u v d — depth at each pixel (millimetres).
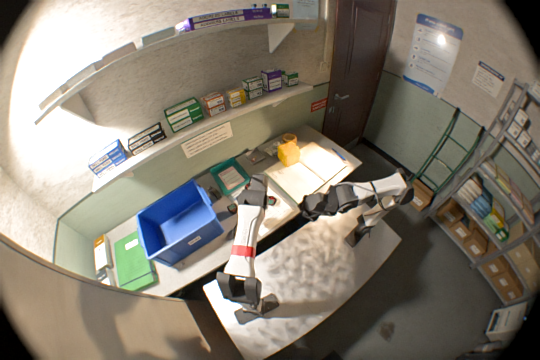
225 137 992
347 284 661
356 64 1225
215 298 664
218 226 738
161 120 700
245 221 420
